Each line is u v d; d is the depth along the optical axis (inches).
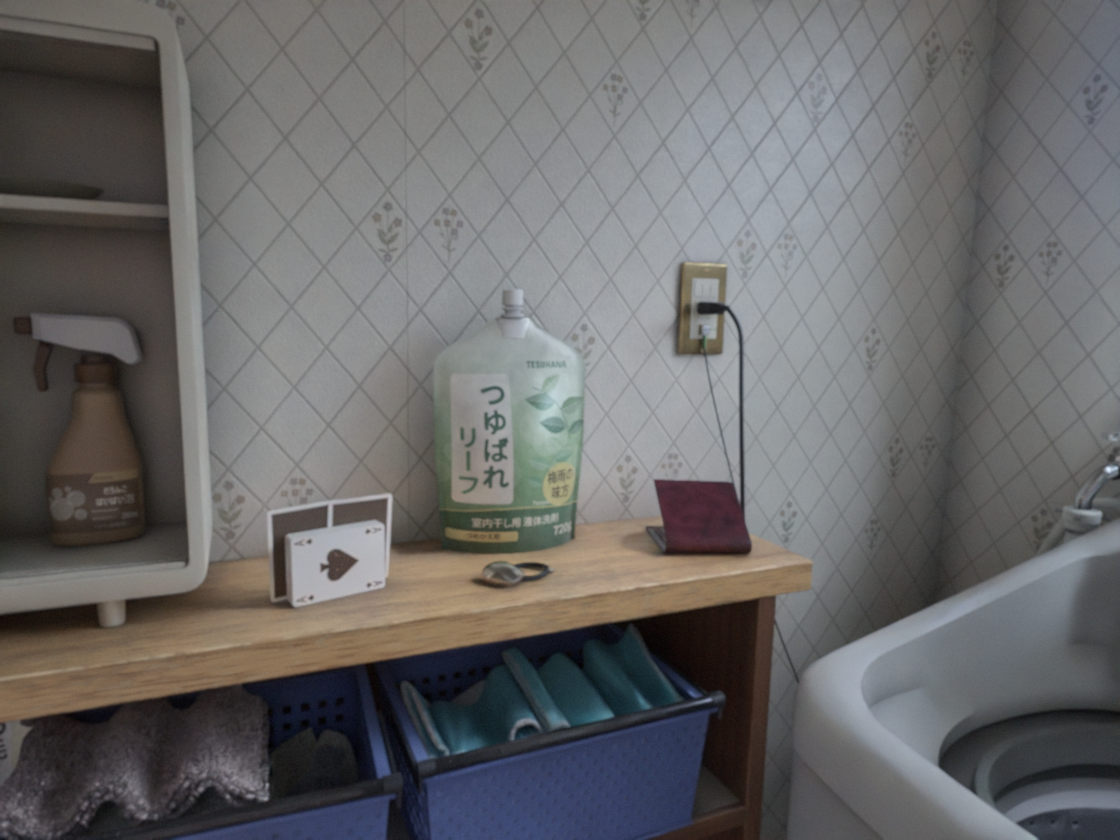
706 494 34.75
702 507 34.06
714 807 32.86
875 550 46.02
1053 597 31.71
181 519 29.78
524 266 34.23
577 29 33.57
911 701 28.40
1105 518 36.02
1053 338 41.10
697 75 36.31
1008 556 44.08
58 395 27.49
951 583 47.75
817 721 25.24
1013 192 42.86
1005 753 27.61
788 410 41.65
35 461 27.51
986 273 44.62
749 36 37.14
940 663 29.33
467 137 32.32
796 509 42.97
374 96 30.57
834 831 24.39
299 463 31.54
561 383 32.91
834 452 43.48
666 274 37.26
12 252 26.30
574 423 33.36
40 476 27.64
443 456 32.05
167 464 29.28
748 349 39.94
